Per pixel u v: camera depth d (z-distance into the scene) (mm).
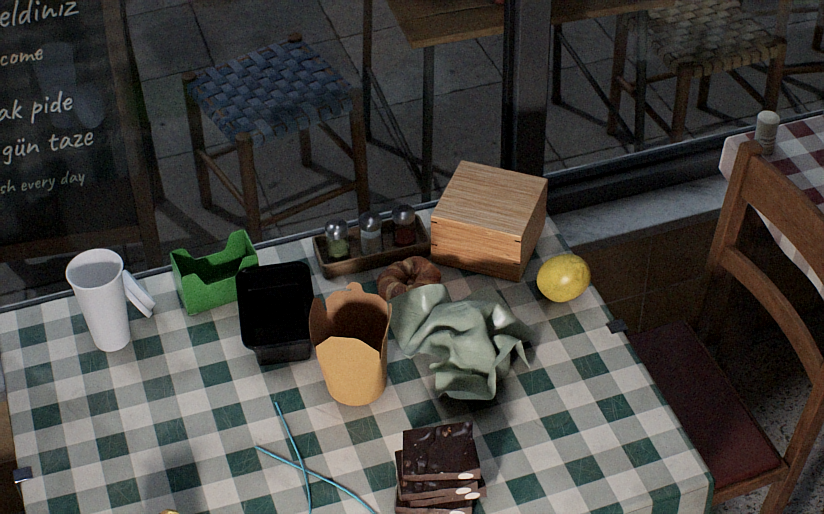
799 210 2072
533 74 2297
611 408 1863
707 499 1781
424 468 1717
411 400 1882
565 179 2539
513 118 2370
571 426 1840
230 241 2043
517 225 2011
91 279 1938
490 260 2049
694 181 2627
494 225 2011
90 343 1974
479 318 1875
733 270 2280
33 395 1894
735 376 2702
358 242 2132
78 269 1910
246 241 2042
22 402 1883
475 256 2055
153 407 1876
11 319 2015
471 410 1866
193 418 1860
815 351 2083
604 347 1954
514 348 1929
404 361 1940
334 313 1877
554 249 2119
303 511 1735
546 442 1819
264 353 1913
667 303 2822
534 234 2091
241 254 2071
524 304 2026
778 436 2765
